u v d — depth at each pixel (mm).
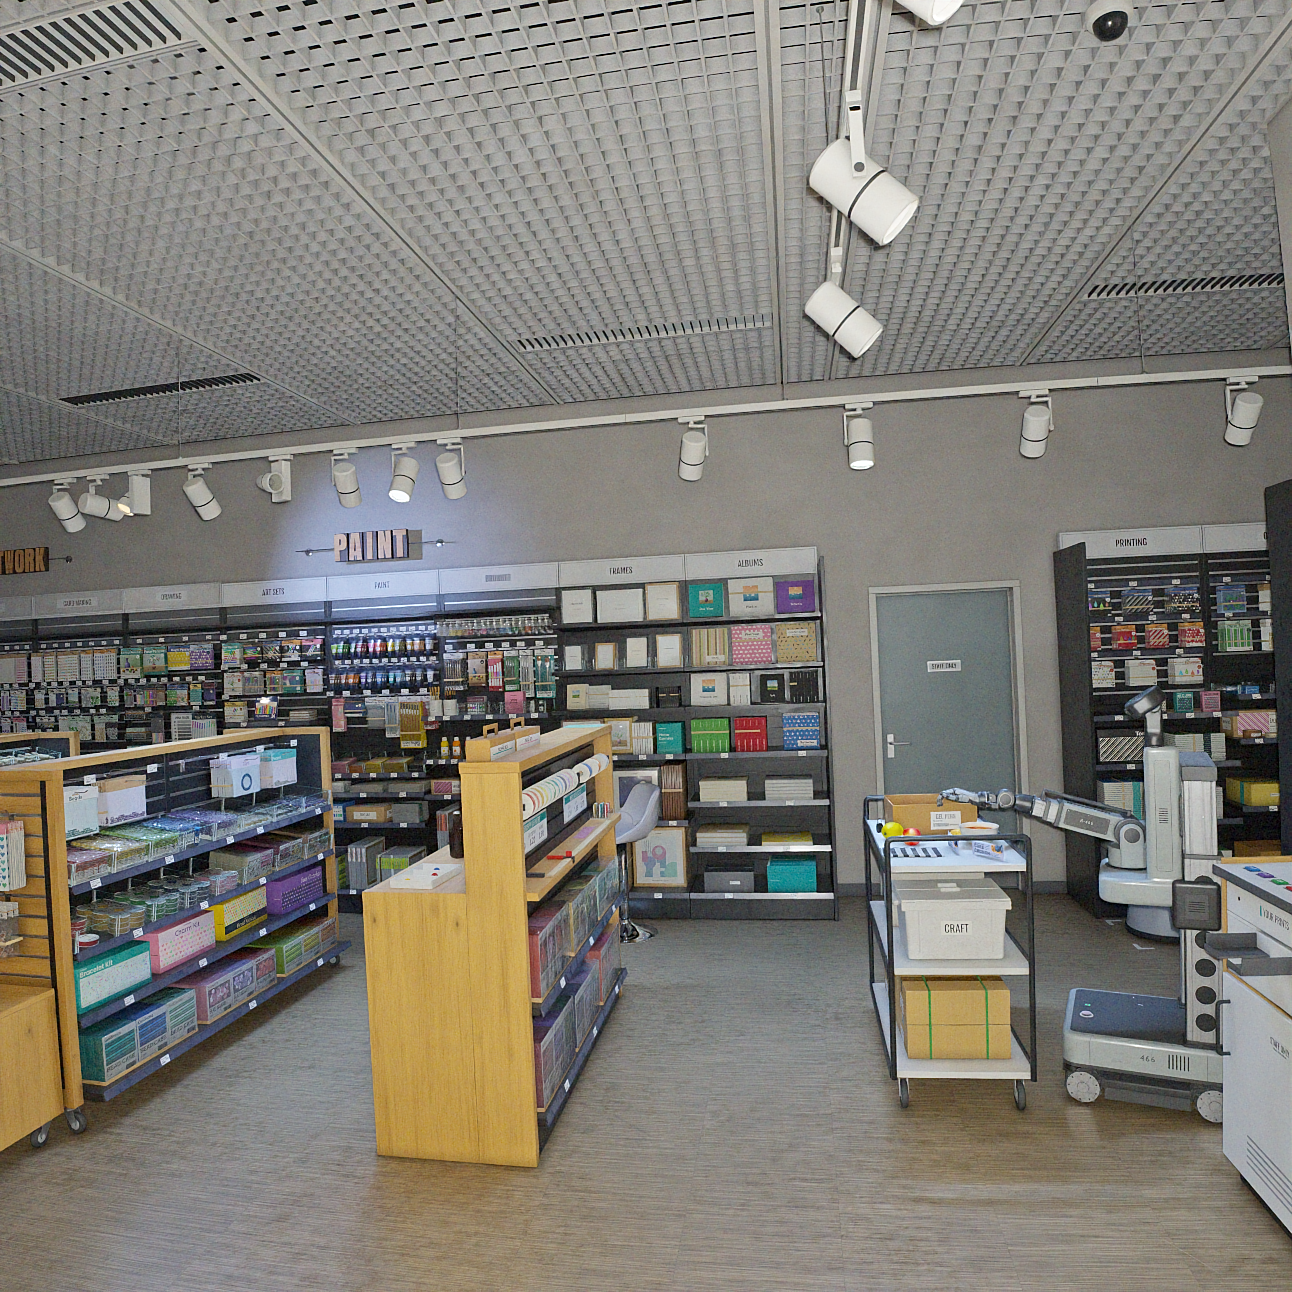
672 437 6083
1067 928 4913
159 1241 2428
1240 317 4870
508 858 2827
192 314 4305
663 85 2774
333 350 4934
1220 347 5438
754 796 5691
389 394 5816
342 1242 2432
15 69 2419
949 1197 2533
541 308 4524
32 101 2600
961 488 5751
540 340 5019
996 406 5716
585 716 6099
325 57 2516
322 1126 3093
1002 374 5710
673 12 2424
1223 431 5469
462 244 3785
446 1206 2602
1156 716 2933
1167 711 5272
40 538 6971
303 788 4863
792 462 5941
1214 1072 2792
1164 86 2747
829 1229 2422
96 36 2352
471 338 4865
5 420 5840
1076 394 5629
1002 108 2918
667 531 6083
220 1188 2703
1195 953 2849
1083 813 3155
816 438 5915
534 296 4354
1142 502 5554
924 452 5793
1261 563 5361
